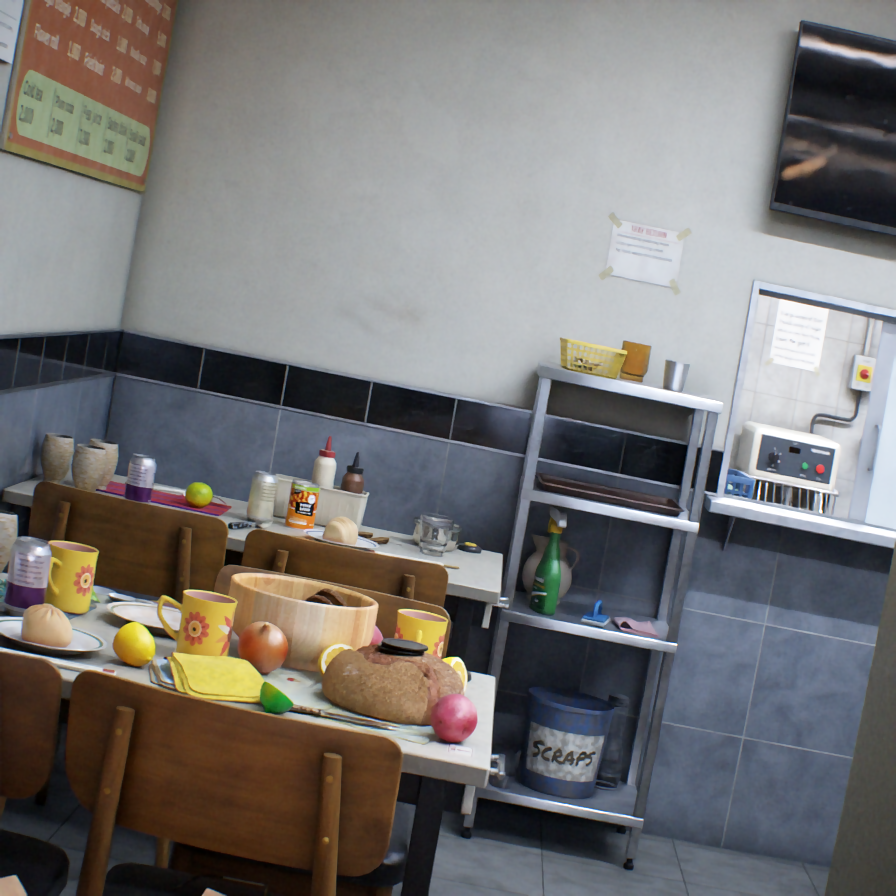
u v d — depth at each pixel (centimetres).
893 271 557.2
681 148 556.9
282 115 559.6
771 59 554.8
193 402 564.1
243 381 563.4
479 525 563.8
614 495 550.5
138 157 540.8
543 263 559.9
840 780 565.0
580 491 523.7
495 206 559.4
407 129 558.8
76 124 460.9
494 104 557.7
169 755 253.7
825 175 547.7
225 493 565.3
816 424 910.5
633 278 559.2
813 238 557.3
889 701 425.1
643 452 561.3
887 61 545.4
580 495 524.8
